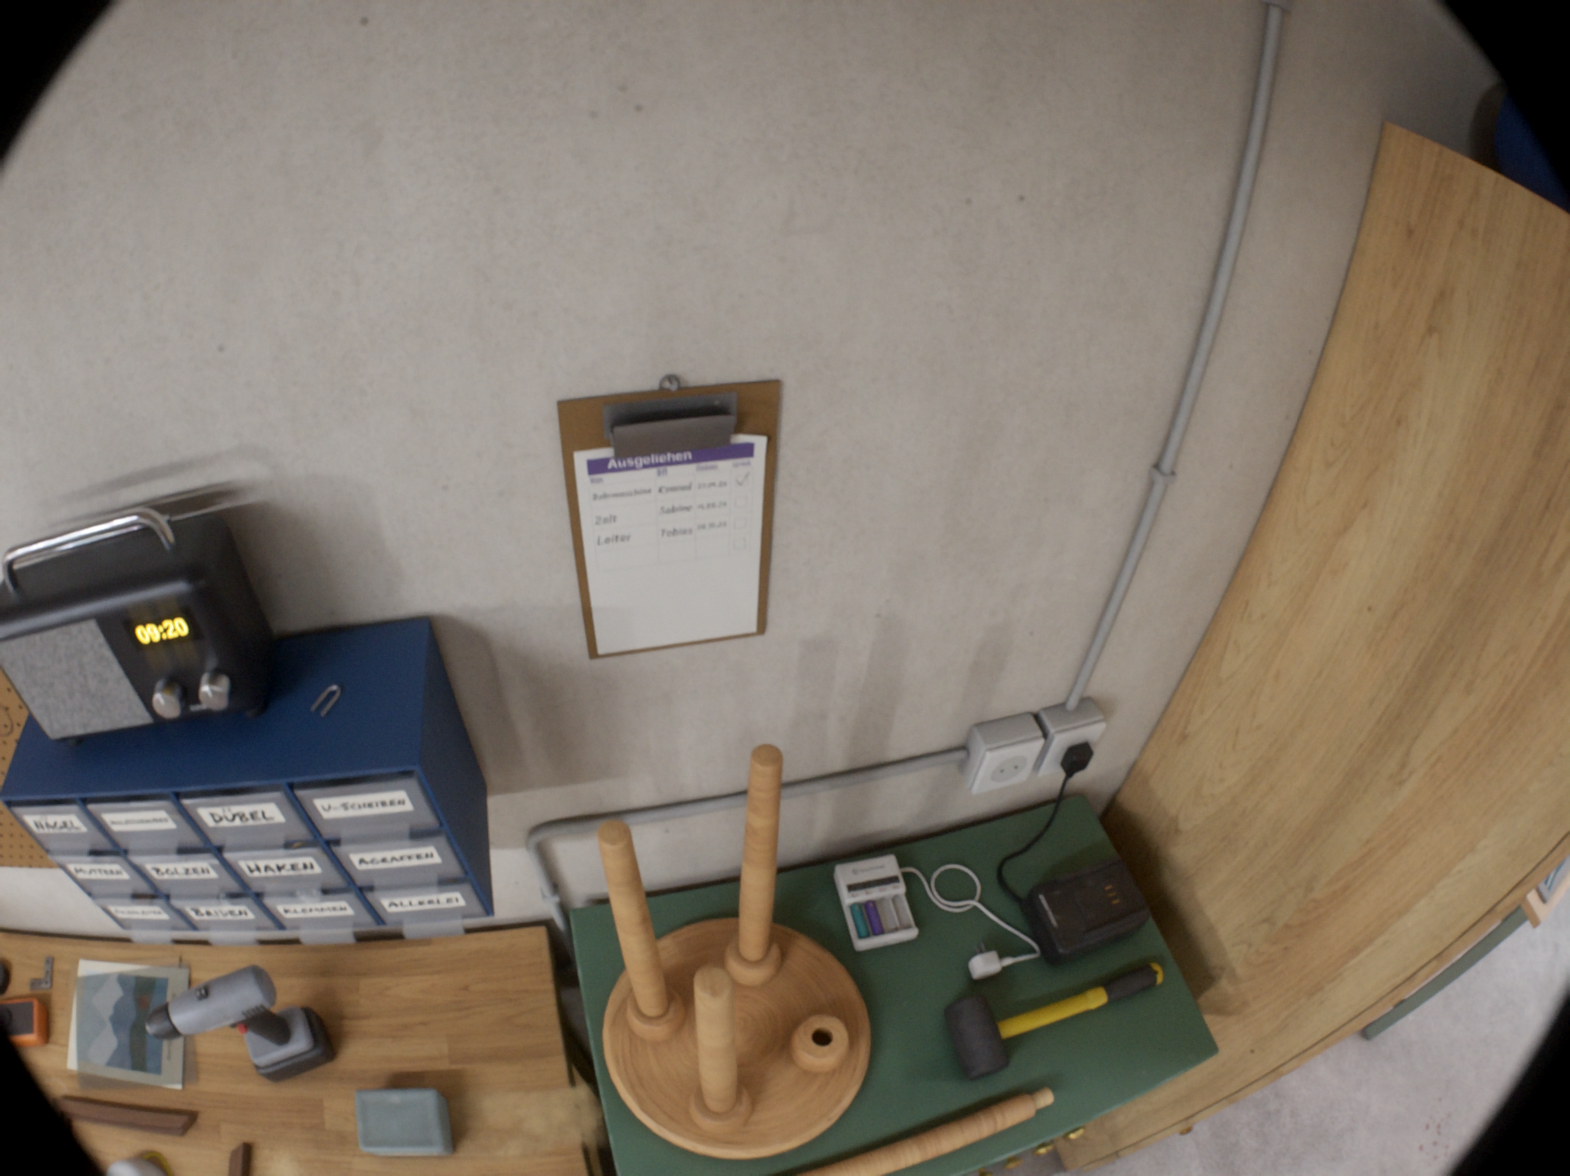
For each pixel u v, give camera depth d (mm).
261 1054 702
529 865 914
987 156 501
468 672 688
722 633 734
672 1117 739
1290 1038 790
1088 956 934
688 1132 726
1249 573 887
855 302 558
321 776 493
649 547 648
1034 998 891
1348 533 713
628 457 588
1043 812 1117
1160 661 999
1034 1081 802
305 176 384
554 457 576
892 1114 776
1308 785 799
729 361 565
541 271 481
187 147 335
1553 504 435
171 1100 655
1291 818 829
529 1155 733
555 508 605
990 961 899
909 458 666
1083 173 523
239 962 848
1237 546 885
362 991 862
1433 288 529
